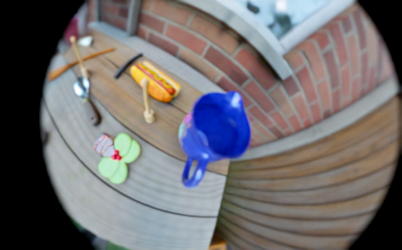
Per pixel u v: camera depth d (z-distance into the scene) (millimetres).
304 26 124
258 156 687
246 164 755
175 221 78
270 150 598
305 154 372
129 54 146
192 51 269
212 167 182
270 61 217
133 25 125
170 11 133
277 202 332
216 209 131
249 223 334
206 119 189
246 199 503
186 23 179
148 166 107
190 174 147
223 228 408
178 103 205
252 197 486
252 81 323
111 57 98
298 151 429
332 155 219
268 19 680
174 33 208
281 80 280
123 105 112
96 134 58
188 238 65
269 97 357
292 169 394
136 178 83
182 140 106
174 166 136
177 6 122
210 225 102
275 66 224
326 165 228
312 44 131
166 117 170
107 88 89
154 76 141
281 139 565
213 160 107
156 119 154
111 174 54
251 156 729
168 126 165
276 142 590
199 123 194
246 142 118
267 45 182
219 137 193
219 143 187
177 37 222
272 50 188
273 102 370
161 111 168
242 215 422
